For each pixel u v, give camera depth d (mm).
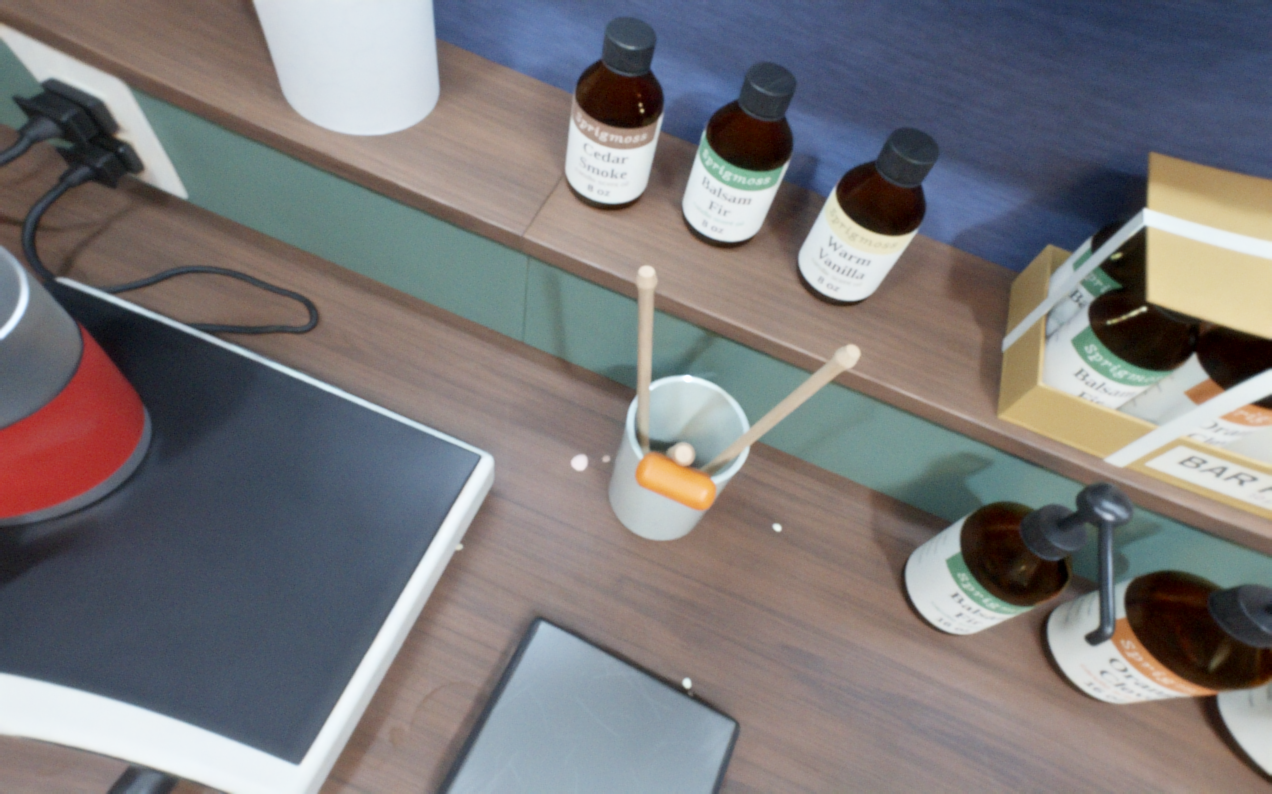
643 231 545
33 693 425
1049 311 528
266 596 458
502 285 598
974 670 575
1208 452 476
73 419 416
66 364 402
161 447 493
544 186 550
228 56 558
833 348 519
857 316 539
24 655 427
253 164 589
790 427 611
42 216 634
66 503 455
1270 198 462
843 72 521
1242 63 452
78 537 459
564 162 566
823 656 559
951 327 549
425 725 489
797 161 590
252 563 466
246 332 608
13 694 424
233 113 532
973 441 544
